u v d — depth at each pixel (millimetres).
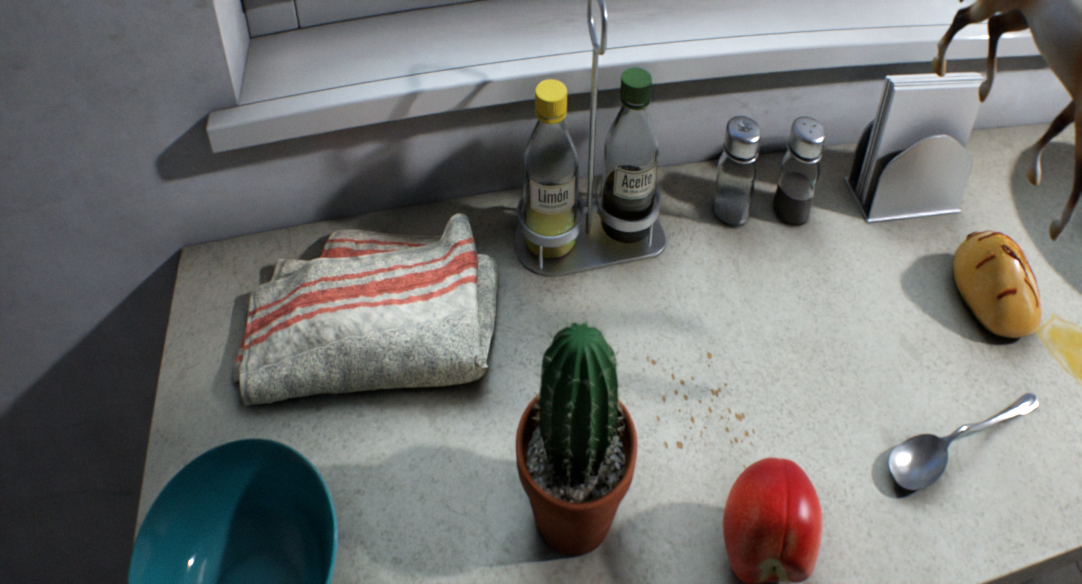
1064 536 564
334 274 687
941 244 763
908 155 734
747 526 512
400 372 638
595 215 777
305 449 619
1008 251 660
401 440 625
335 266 695
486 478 605
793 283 728
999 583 555
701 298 716
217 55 648
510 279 730
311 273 688
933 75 722
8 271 725
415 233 767
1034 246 764
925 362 671
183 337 688
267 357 643
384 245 728
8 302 748
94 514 985
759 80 786
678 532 577
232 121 667
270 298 692
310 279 684
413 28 752
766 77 785
